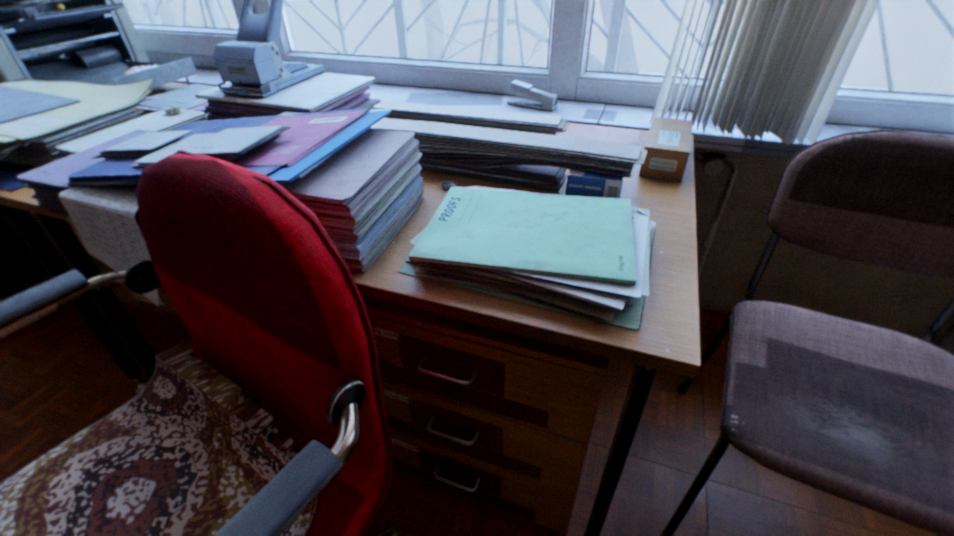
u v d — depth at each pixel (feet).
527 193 2.572
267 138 2.274
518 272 2.002
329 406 1.560
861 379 2.647
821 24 2.820
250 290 1.715
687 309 1.999
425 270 2.248
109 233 2.462
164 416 2.120
